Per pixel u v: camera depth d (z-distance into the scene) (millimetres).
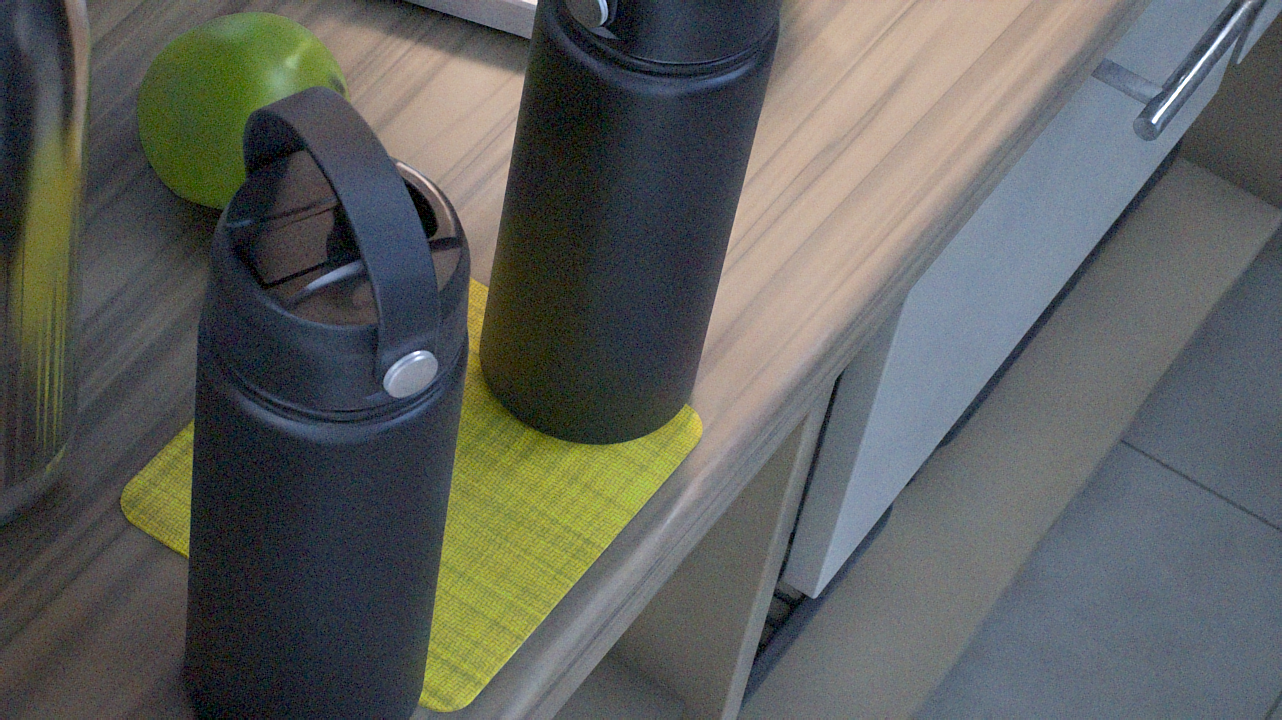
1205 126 2388
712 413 1156
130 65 1224
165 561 1085
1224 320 2459
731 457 1148
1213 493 2352
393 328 877
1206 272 2348
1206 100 1753
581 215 1056
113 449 1111
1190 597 2290
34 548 1082
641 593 1128
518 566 1102
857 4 1297
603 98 1018
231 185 1148
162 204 1183
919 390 1483
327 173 864
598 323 1090
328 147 868
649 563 1118
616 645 1585
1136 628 2267
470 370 1152
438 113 1229
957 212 1255
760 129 1247
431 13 1262
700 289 1095
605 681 1583
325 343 885
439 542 991
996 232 1454
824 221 1221
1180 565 2307
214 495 955
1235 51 1780
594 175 1042
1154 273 2340
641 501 1126
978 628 2137
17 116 943
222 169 1143
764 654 2000
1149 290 2329
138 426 1119
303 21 1250
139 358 1137
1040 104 1285
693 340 1118
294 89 1143
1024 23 1303
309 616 975
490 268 1185
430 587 1004
